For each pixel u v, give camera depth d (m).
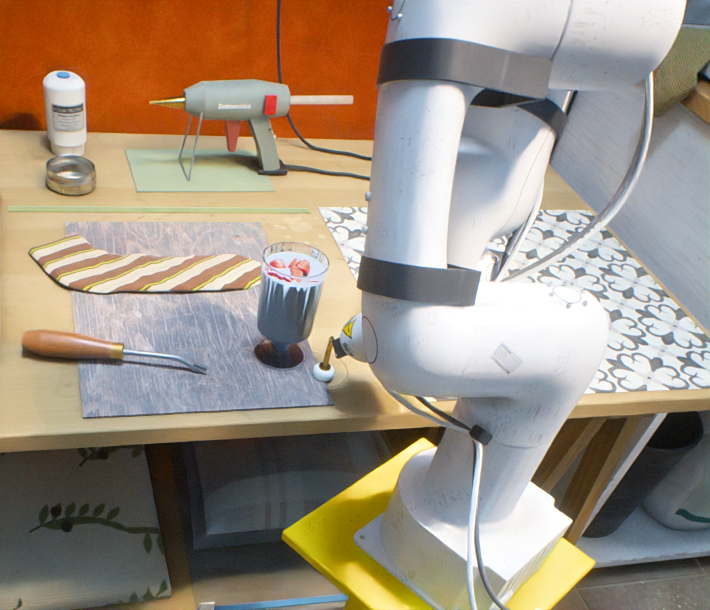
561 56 0.451
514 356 0.508
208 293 0.921
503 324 0.503
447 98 0.439
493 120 0.560
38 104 1.163
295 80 1.212
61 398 0.774
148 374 0.809
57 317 0.860
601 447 1.067
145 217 1.026
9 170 1.067
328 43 1.180
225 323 0.885
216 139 1.208
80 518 1.179
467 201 0.561
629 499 1.424
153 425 0.763
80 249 0.936
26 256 0.933
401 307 0.487
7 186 1.037
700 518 1.523
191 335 0.862
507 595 0.669
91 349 0.796
